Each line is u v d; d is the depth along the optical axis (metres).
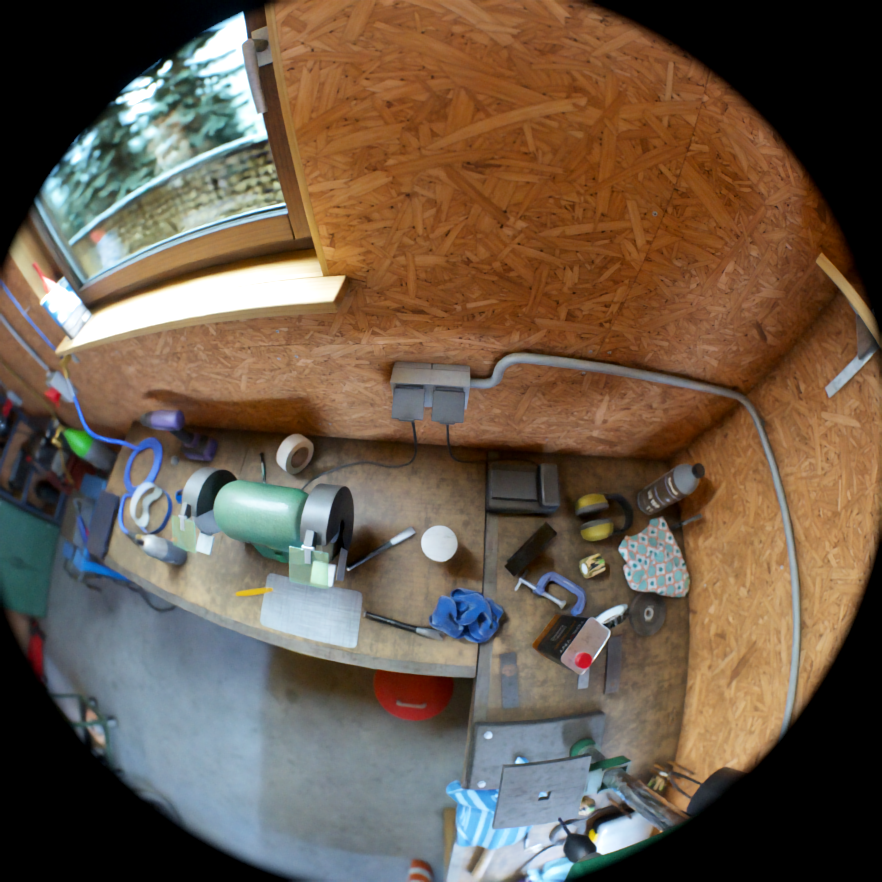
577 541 0.745
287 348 0.578
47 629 0.937
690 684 0.487
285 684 1.195
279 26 0.093
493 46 0.134
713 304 0.351
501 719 0.531
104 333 0.429
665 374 0.509
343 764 0.977
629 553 0.699
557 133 0.214
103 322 0.458
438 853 0.636
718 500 0.599
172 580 0.673
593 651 0.455
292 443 0.777
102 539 0.676
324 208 0.325
